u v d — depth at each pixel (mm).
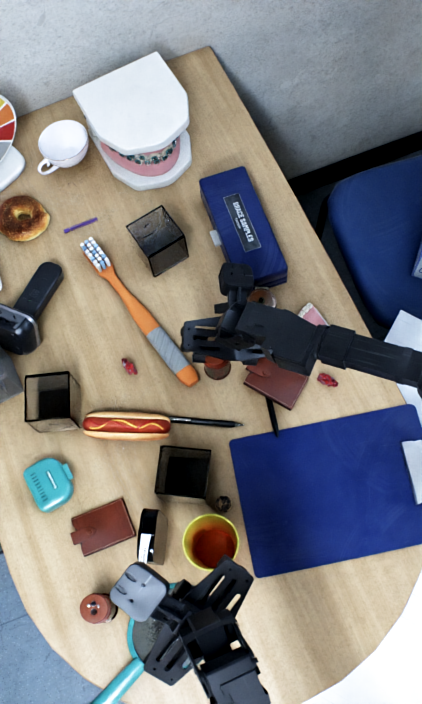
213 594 713
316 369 1161
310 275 1221
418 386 801
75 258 1267
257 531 1074
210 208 1218
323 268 1224
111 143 1181
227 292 1007
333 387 1148
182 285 1232
